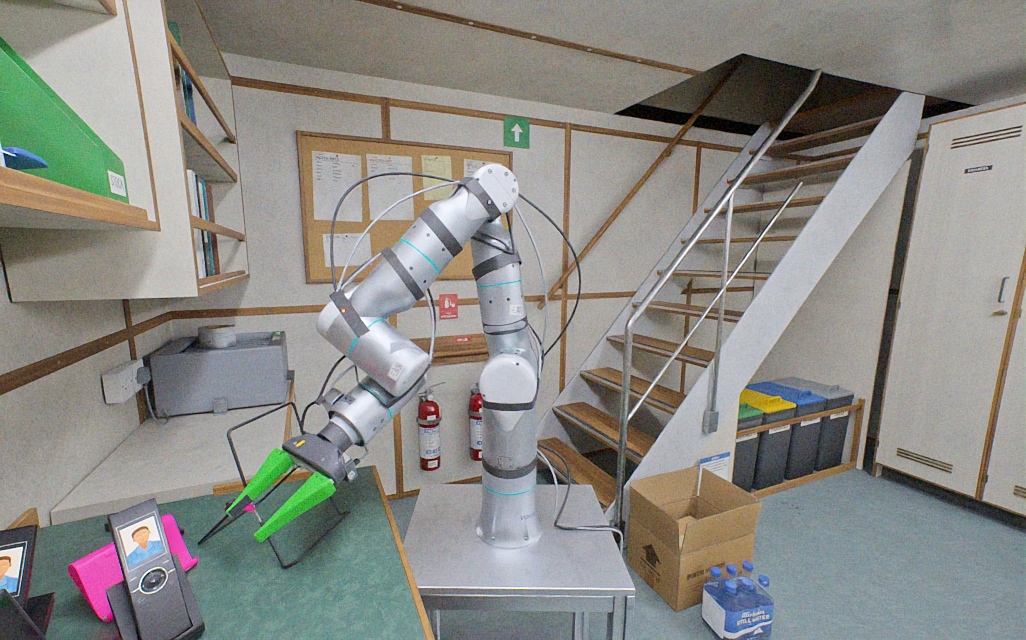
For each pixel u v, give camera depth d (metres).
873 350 2.484
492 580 0.832
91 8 0.767
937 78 2.041
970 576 1.753
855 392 2.578
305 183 1.877
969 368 2.115
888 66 1.890
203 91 1.217
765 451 2.305
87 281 0.883
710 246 2.875
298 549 0.788
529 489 0.938
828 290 2.674
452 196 0.913
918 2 1.432
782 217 2.902
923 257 2.235
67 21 0.765
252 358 1.502
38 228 0.844
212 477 1.047
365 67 1.840
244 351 1.489
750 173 2.923
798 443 2.413
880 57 1.802
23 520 0.821
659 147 2.617
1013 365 1.994
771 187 2.958
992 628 1.519
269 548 0.791
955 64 1.902
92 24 0.777
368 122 1.956
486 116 2.164
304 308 1.962
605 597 0.815
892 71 1.942
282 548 0.791
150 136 0.888
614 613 0.818
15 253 0.837
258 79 1.769
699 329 2.978
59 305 1.003
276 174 1.843
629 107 2.491
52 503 0.934
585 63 1.806
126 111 0.809
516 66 1.834
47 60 0.762
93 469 1.098
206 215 1.275
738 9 1.426
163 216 0.915
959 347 2.140
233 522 0.869
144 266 0.915
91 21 0.776
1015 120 1.954
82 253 0.873
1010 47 1.771
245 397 1.511
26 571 0.543
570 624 1.496
